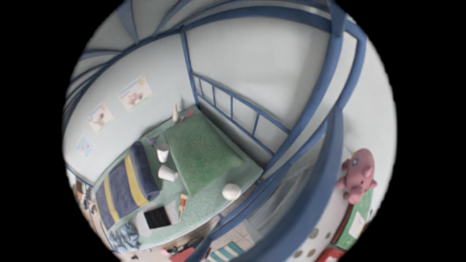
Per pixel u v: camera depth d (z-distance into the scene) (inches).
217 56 19.20
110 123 19.04
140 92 23.67
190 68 29.22
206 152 23.47
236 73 18.55
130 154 22.02
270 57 11.55
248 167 25.00
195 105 43.90
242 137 31.29
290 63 9.98
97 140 15.45
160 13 4.11
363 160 3.04
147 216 14.85
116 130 22.08
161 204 18.22
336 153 2.60
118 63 12.31
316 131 7.32
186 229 15.14
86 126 9.52
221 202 19.87
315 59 7.05
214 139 25.63
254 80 16.43
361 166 3.01
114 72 12.82
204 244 5.15
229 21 11.03
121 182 18.01
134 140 30.27
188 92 37.45
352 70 2.26
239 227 26.56
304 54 7.74
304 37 6.17
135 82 20.48
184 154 22.83
